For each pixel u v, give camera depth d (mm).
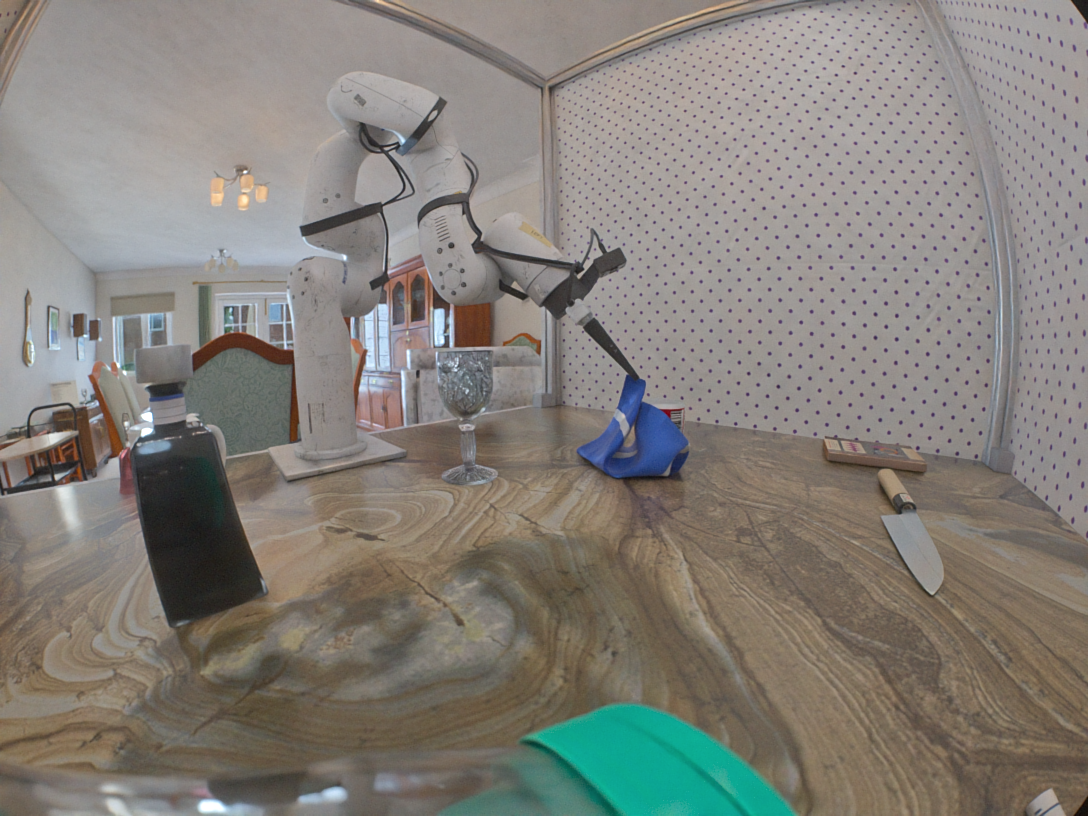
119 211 1852
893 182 427
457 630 204
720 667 159
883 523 273
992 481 294
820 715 110
